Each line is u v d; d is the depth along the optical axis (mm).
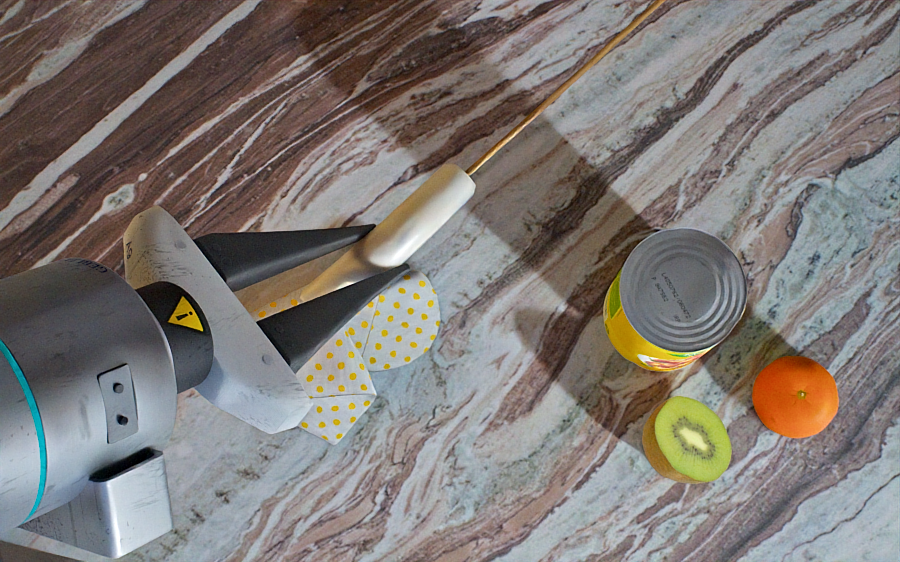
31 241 1015
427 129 1029
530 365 1002
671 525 985
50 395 596
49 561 305
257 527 984
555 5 1045
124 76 1035
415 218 811
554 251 1015
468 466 991
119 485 629
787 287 1012
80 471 617
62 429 600
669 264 911
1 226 1017
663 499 988
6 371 587
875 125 1031
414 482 989
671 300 908
